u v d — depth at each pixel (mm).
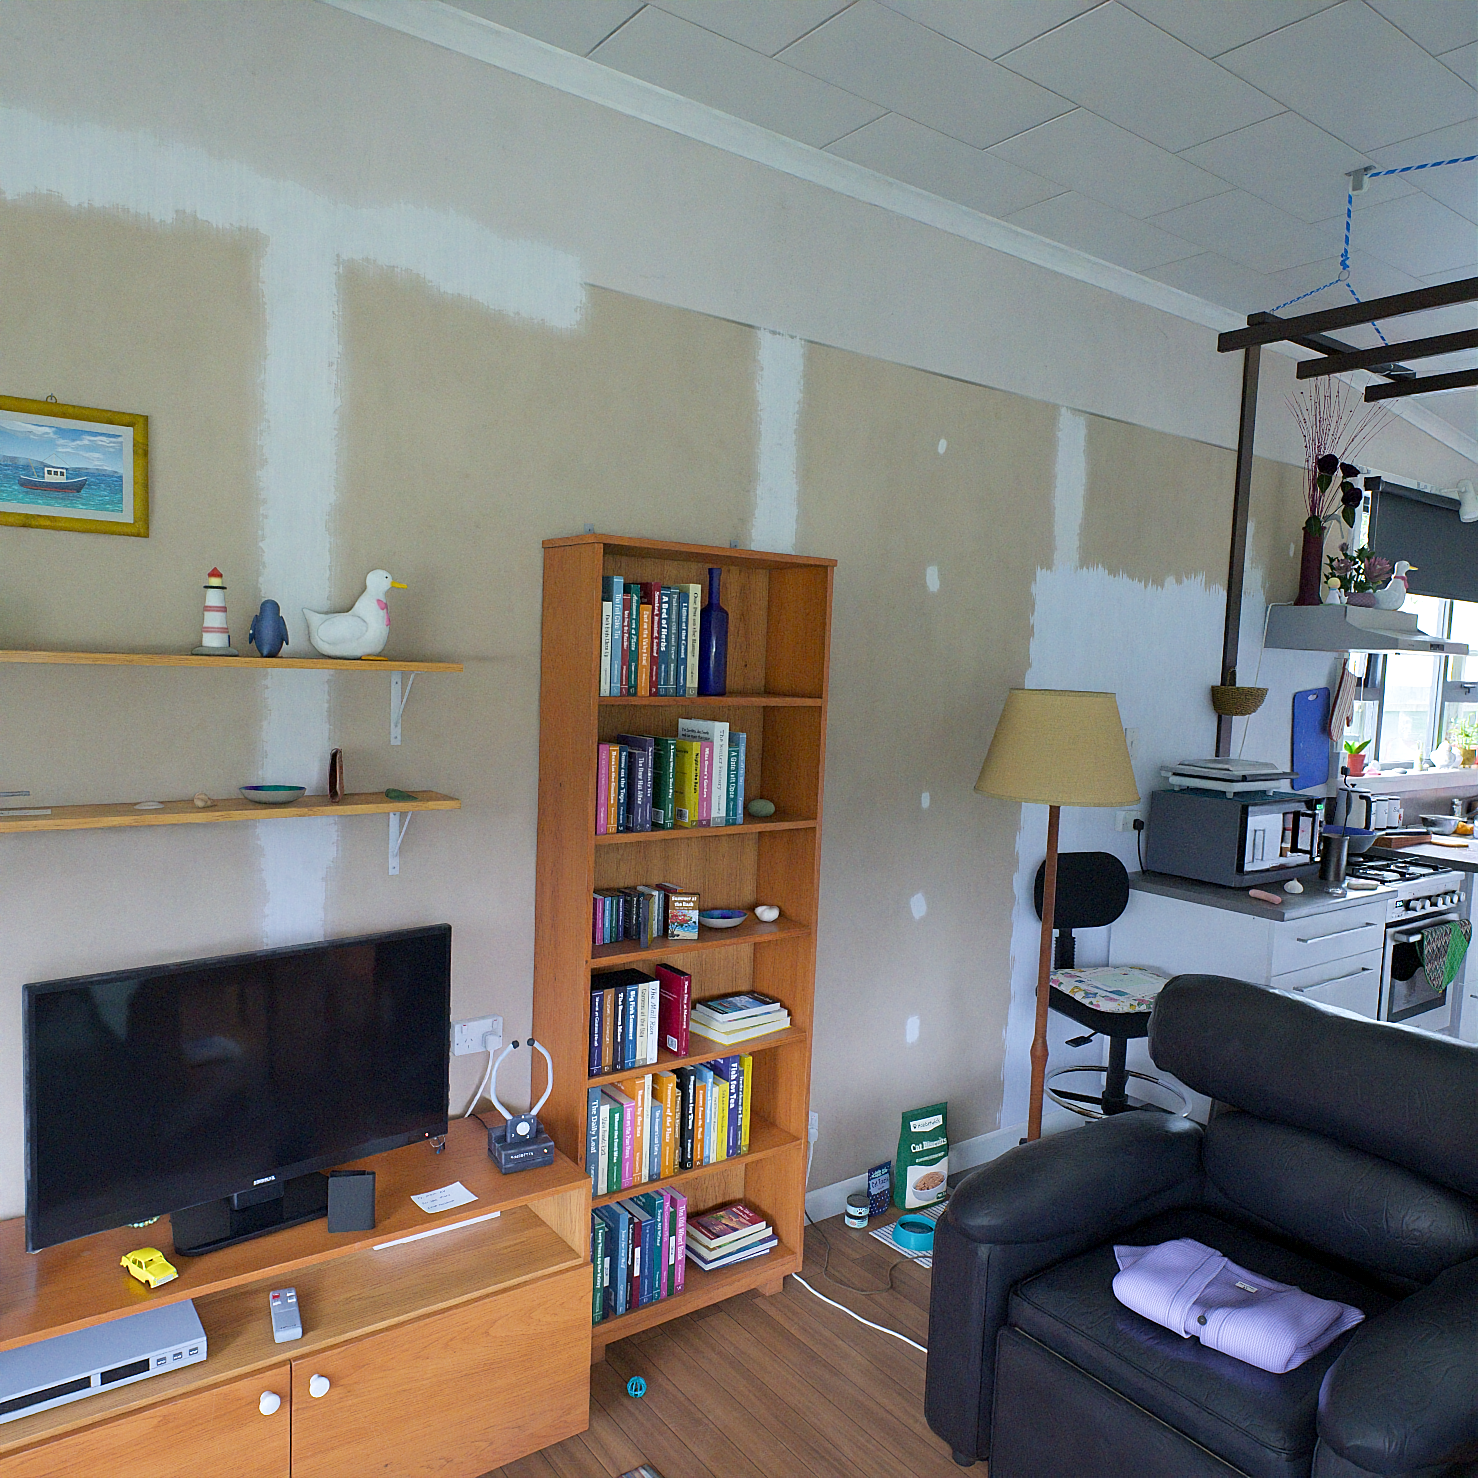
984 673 3458
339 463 2265
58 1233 1810
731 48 2377
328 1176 2168
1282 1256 2228
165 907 2148
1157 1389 1868
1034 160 2848
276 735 2240
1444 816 5116
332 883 2333
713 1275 2749
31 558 1970
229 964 1954
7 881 1992
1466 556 5347
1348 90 2449
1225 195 3013
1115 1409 1883
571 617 2431
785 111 2643
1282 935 3490
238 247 2120
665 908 2678
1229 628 4212
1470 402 4765
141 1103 1877
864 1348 2644
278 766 2248
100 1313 1728
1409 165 2795
